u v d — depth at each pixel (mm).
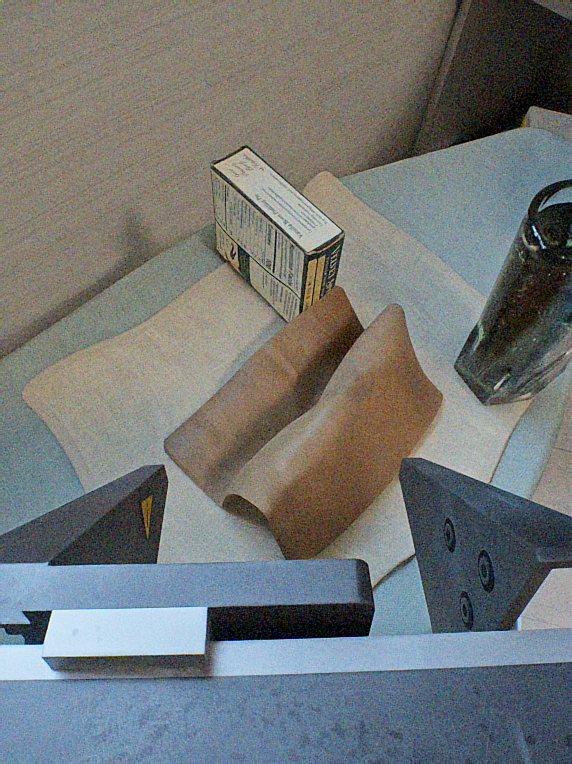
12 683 75
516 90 1255
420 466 167
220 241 437
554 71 1355
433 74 958
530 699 73
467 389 409
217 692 75
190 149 647
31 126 481
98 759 69
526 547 93
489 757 68
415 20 805
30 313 635
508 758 68
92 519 115
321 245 350
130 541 139
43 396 381
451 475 152
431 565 152
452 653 78
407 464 177
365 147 958
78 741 70
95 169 565
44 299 637
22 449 363
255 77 645
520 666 76
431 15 827
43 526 111
